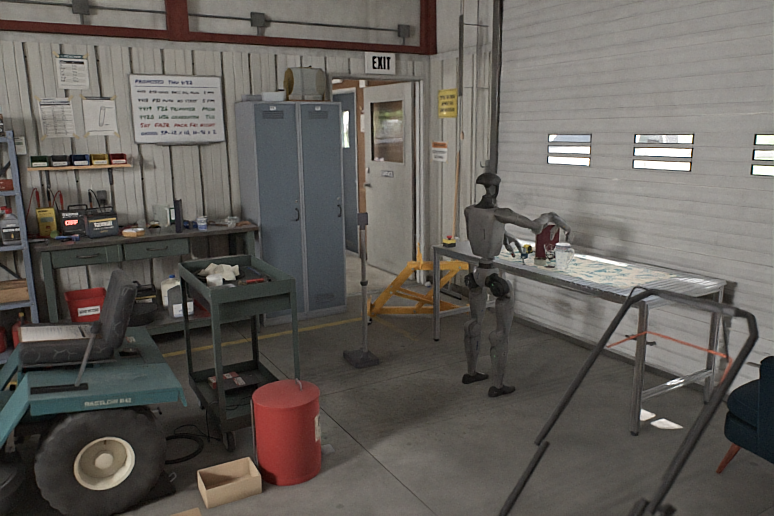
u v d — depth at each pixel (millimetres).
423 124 5935
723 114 3419
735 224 3410
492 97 4994
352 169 7669
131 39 4532
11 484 2389
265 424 2718
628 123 3949
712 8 3412
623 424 3278
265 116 4688
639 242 3970
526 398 3609
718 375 3581
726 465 2782
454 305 5214
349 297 5832
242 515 2550
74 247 4039
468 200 5580
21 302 4091
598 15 4078
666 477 1677
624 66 3938
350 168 7714
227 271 3277
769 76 3186
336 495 2680
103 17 4427
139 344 3073
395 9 5589
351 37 5421
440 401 3586
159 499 2670
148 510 2593
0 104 4195
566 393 2060
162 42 4642
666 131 3727
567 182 4443
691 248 3658
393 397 3649
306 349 4468
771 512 2519
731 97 3368
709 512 2525
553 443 3092
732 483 2726
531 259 3949
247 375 3432
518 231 4943
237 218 4785
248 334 4815
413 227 6303
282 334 4804
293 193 4912
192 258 5039
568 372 3980
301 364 4183
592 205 4270
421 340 4621
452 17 5485
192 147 4887
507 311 3549
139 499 2593
